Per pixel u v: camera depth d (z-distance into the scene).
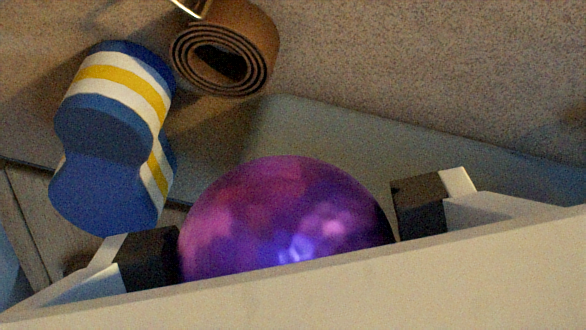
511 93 0.591
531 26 0.532
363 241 0.126
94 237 1.011
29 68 0.708
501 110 0.609
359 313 0.080
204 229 0.127
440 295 0.080
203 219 0.129
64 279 0.130
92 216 0.747
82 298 0.126
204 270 0.125
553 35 0.533
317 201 0.125
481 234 0.091
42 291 0.126
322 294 0.086
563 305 0.072
